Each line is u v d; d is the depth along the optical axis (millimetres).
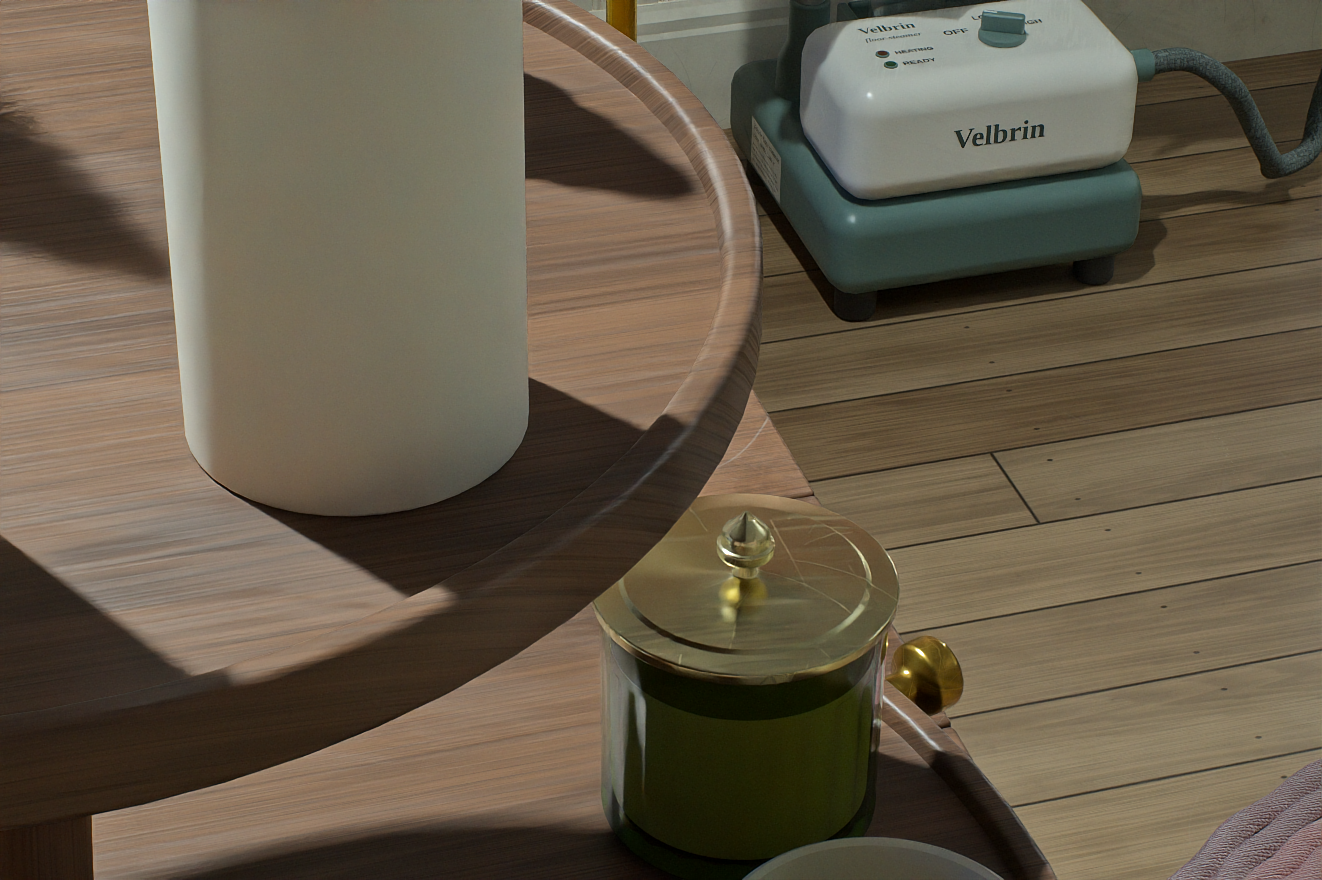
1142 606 2510
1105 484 2650
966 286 2913
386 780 1018
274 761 626
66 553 660
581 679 1062
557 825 1000
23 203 781
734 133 3040
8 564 657
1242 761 2352
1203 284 2919
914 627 2485
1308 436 2712
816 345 2827
